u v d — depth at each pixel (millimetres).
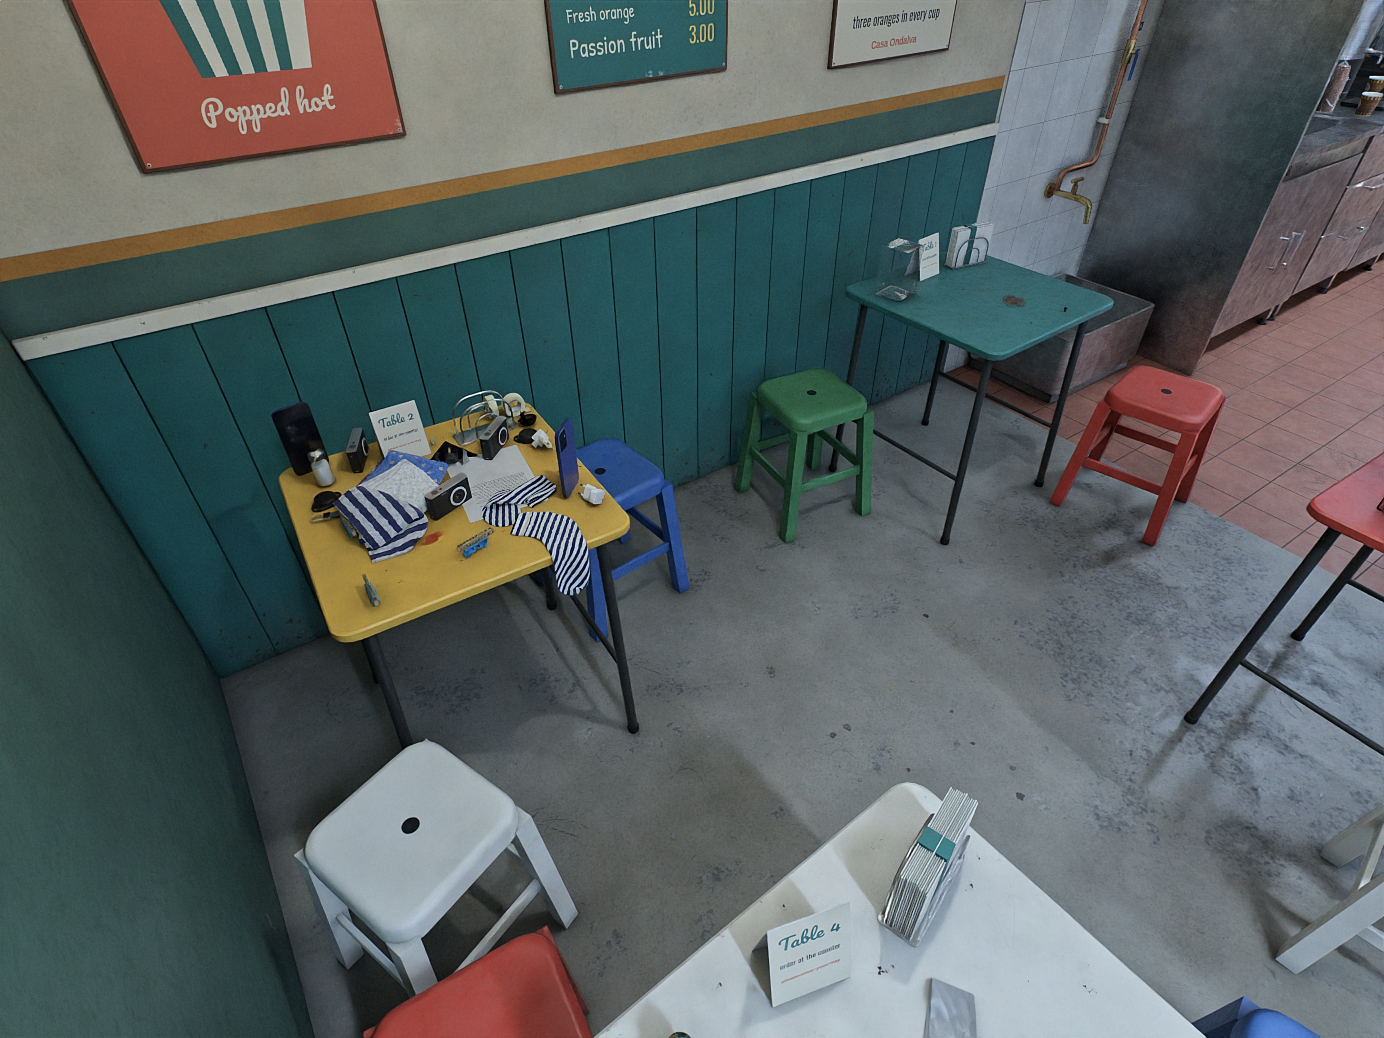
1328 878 1728
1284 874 1735
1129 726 2037
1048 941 951
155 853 1078
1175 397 2461
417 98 1733
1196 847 1783
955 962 933
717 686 2152
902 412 3259
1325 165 3193
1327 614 2338
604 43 1891
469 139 1839
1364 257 4065
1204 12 2949
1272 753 1971
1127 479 2560
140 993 848
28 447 1344
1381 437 3064
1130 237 3459
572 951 1622
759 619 2347
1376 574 2469
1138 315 3297
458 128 1813
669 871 1750
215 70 1503
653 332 2433
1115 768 1941
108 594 1428
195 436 1822
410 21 1652
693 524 2702
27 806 780
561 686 2159
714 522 2709
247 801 1837
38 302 1541
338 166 1713
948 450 3036
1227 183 3084
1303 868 1745
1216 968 1588
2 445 1209
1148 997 903
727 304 2548
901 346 3211
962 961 934
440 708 2107
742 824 1835
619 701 2116
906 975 922
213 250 1661
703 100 2133
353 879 1290
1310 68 2758
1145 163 3300
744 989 913
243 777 1915
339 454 1790
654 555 2298
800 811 1859
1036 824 1828
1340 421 3157
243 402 1843
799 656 2232
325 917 1468
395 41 1655
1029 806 1864
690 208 2274
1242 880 1725
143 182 1538
